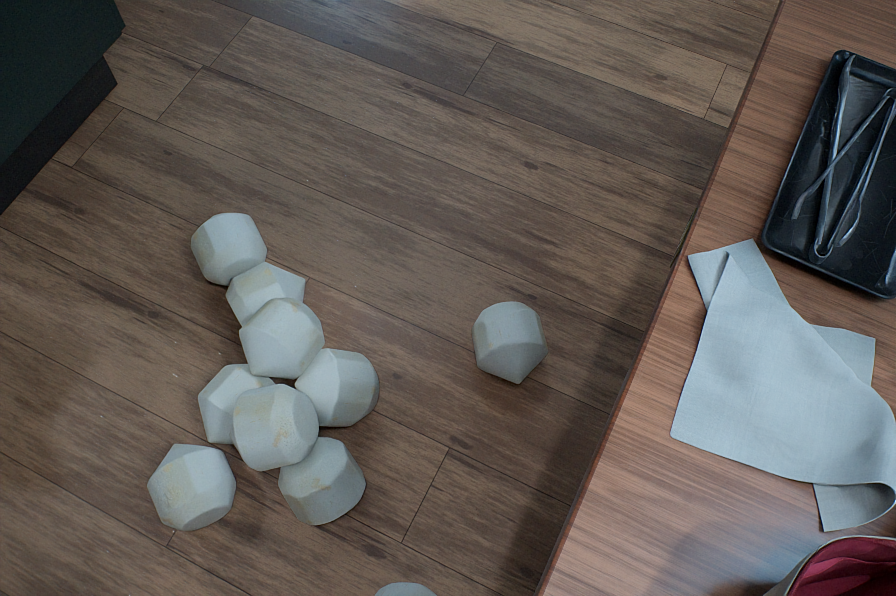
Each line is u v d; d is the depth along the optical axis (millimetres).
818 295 653
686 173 1617
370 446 1347
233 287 1358
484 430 1362
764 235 658
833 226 677
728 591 544
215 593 1234
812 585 542
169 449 1340
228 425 1255
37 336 1433
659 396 610
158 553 1261
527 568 1257
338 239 1535
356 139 1648
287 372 1270
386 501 1304
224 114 1675
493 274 1503
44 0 1420
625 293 1487
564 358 1425
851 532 563
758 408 595
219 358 1418
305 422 1195
